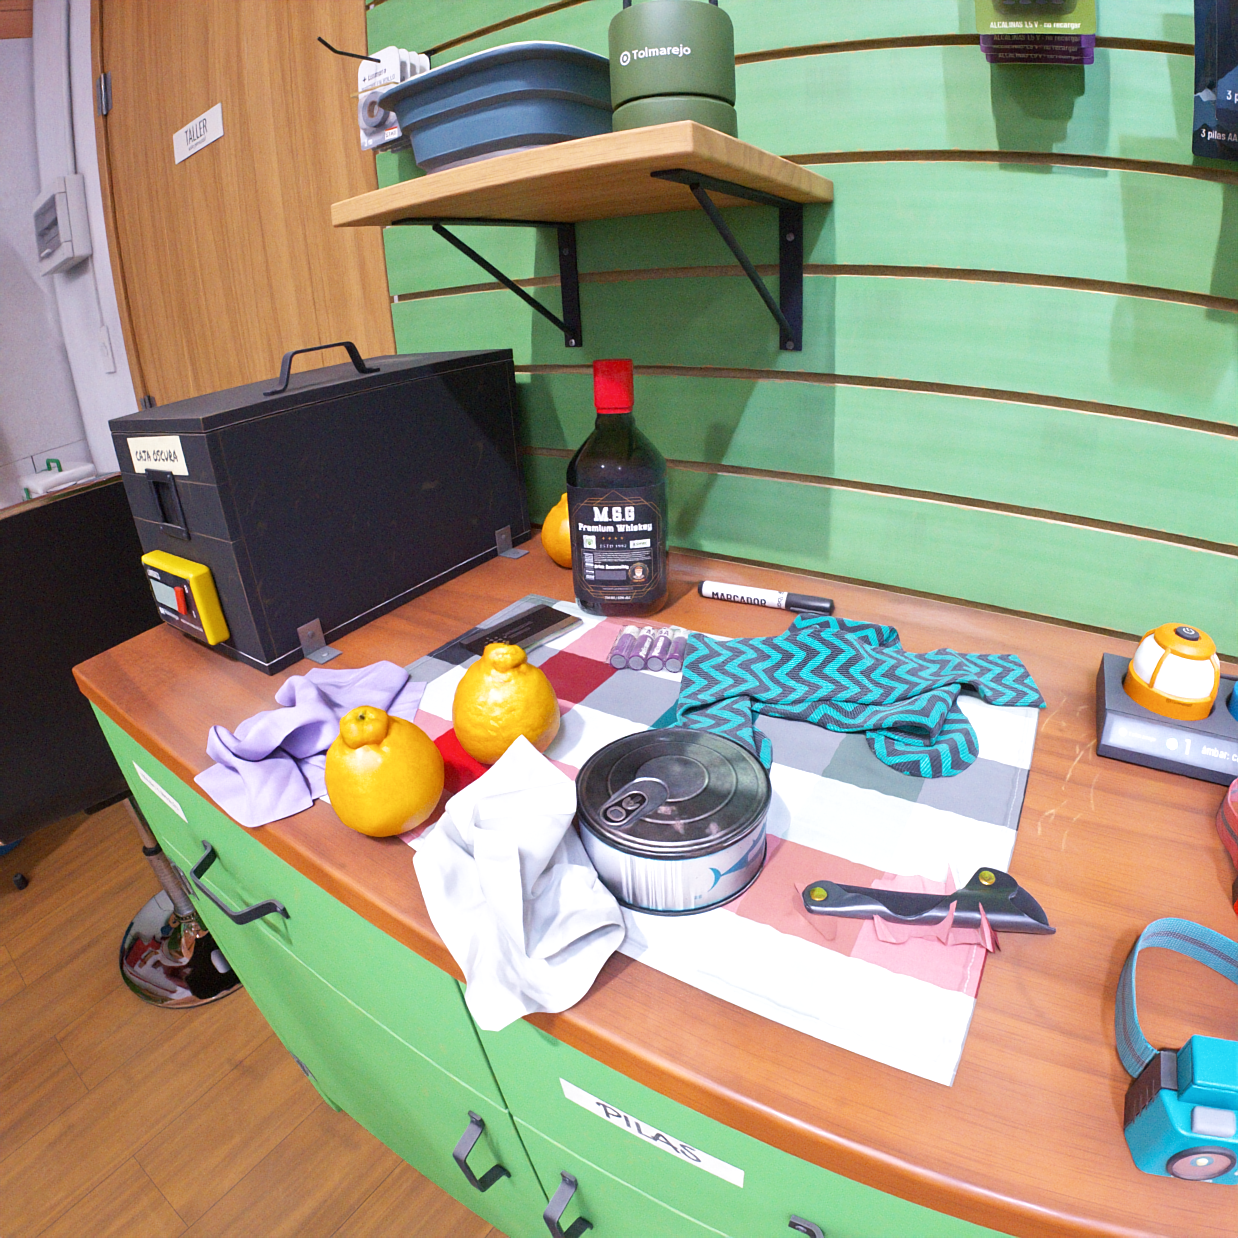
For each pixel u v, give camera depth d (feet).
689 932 1.068
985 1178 0.669
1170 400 1.533
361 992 1.542
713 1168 0.979
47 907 4.368
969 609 2.057
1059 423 1.722
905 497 2.058
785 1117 0.784
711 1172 0.991
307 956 1.684
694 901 1.087
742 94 1.750
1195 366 1.462
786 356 2.059
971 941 0.982
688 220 2.017
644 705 1.667
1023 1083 0.776
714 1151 0.946
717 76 1.210
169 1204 2.581
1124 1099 0.721
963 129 1.510
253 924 1.909
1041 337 1.653
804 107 1.686
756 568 2.401
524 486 2.659
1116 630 1.855
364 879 1.187
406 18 2.133
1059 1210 0.611
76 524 2.417
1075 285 1.577
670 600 2.197
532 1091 1.223
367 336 3.045
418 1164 2.618
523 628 2.013
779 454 2.213
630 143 1.156
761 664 1.726
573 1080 1.082
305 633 1.933
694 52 1.167
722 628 2.014
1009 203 1.542
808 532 2.276
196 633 1.882
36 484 4.676
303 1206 2.717
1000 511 1.928
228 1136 3.010
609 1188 1.316
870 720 1.507
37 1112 2.863
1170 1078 0.636
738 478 2.326
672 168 1.257
